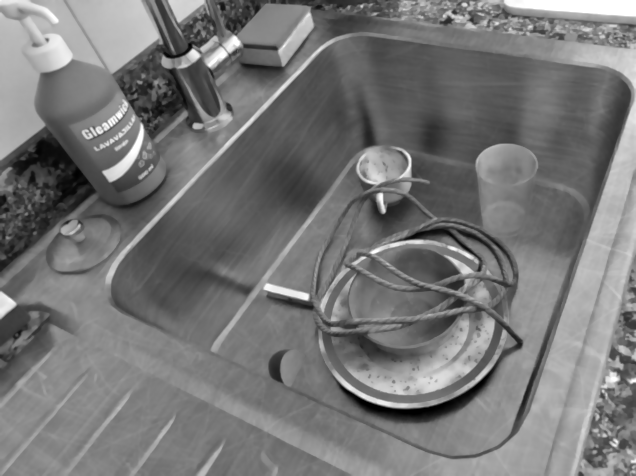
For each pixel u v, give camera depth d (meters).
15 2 0.382
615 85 0.559
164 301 0.523
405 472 0.321
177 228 0.519
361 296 0.570
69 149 0.455
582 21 0.624
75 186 0.544
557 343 0.363
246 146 0.579
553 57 0.580
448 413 0.517
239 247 0.604
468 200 0.697
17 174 0.490
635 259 0.401
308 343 0.588
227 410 0.368
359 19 0.687
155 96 0.603
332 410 0.352
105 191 0.493
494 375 0.536
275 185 0.636
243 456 0.346
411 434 0.509
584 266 0.400
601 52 0.574
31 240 0.500
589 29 0.611
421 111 0.711
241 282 0.620
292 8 0.667
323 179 0.724
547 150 0.663
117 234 0.480
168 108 0.616
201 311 0.573
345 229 0.691
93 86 0.436
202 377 0.380
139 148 0.488
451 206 0.694
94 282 0.453
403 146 0.771
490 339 0.544
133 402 0.381
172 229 0.514
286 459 0.341
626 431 0.322
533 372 0.532
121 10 0.553
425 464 0.322
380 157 0.706
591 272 0.396
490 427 0.503
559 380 0.346
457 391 0.510
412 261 0.588
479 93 0.651
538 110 0.630
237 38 0.574
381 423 0.519
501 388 0.527
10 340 0.427
